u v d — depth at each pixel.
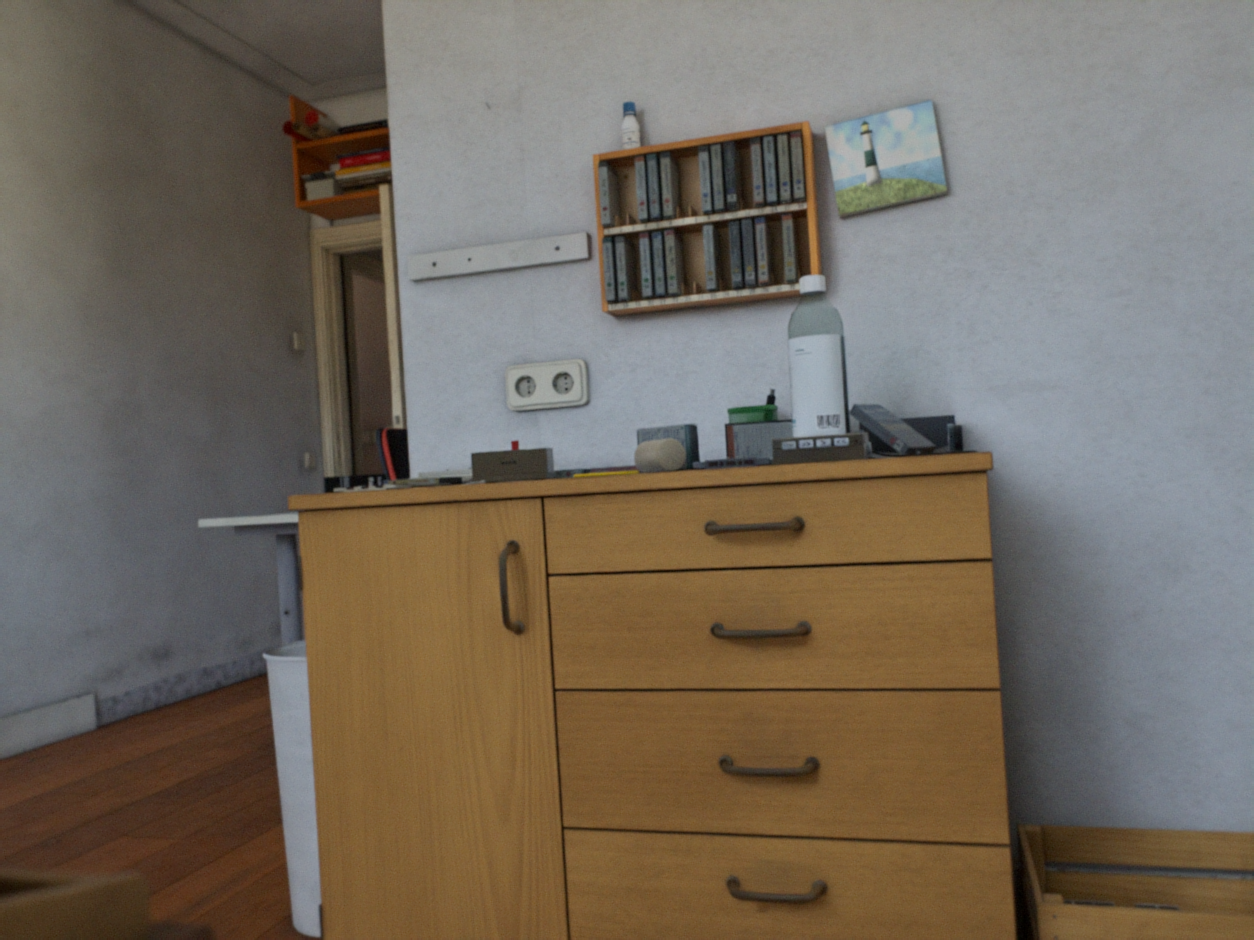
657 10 1.763
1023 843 1.492
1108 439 1.572
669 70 1.758
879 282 1.664
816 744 1.278
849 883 1.268
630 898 1.348
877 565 1.255
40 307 3.553
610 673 1.352
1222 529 1.529
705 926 1.320
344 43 4.528
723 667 1.310
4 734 3.296
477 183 1.862
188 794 2.754
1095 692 1.581
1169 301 1.545
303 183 4.900
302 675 1.783
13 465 3.410
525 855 1.390
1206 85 1.528
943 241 1.636
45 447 3.538
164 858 2.261
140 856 2.284
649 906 1.341
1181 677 1.547
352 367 5.511
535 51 1.827
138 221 4.028
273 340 4.822
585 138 1.802
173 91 4.265
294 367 4.971
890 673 1.251
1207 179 1.529
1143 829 1.519
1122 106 1.560
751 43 1.718
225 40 4.428
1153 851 1.512
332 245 5.147
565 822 1.373
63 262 3.661
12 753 3.320
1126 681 1.569
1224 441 1.527
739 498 1.301
